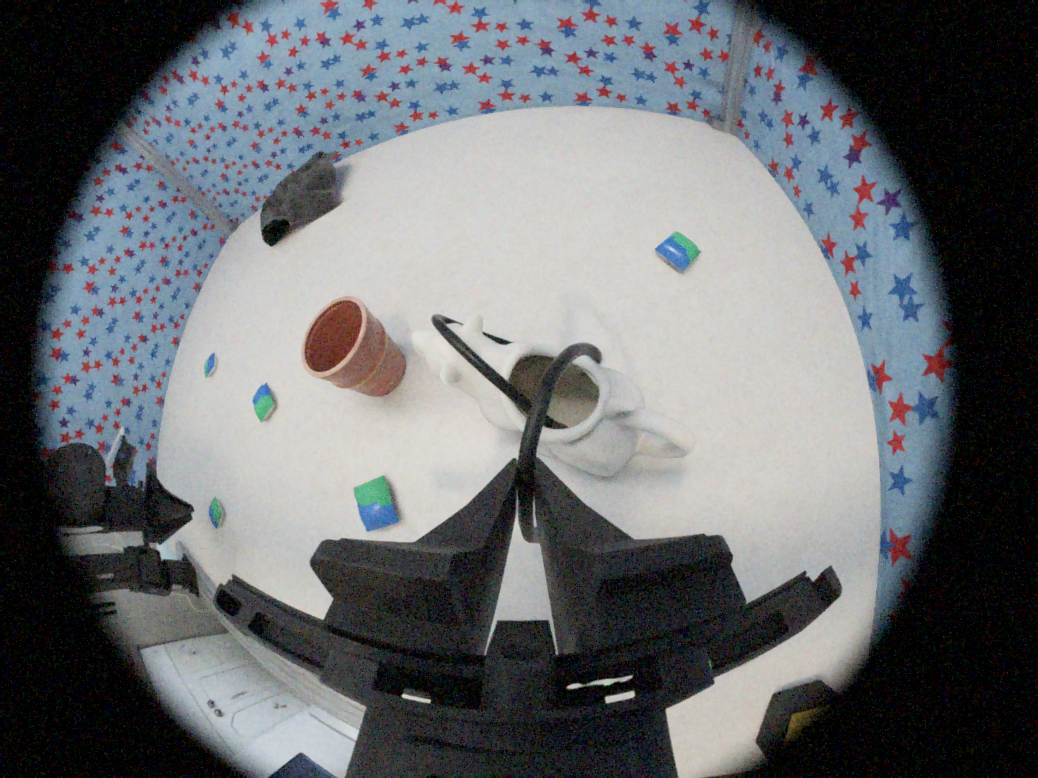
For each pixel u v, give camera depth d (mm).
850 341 166
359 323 260
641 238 275
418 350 200
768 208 247
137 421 391
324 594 234
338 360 265
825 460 153
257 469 304
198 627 676
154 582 164
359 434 280
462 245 324
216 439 351
